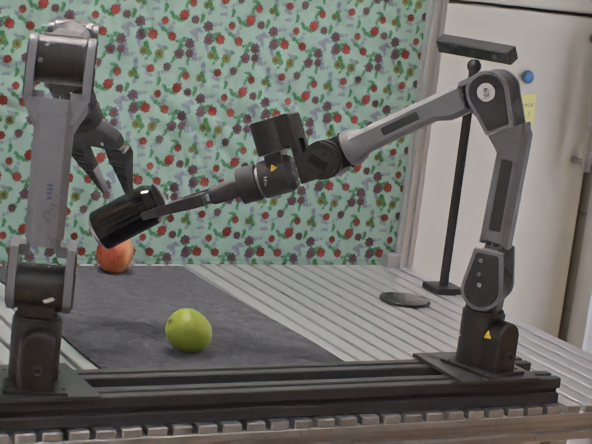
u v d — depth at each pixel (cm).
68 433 189.9
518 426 224.3
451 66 349.1
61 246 188.8
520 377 221.9
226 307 258.8
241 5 282.4
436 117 220.4
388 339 252.4
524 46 357.7
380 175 304.9
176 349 230.1
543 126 365.8
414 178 305.2
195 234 288.7
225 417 200.9
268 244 296.5
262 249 296.2
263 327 248.8
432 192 354.5
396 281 296.3
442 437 219.2
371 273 300.7
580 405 229.2
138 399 194.3
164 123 280.6
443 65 348.0
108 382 200.3
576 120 370.2
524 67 359.1
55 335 190.2
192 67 280.6
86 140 224.7
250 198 232.2
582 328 377.8
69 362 220.9
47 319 190.1
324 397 207.4
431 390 215.6
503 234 219.1
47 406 188.6
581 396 232.5
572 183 374.1
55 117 182.4
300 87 292.0
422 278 301.8
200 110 283.4
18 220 271.7
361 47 296.2
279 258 298.4
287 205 296.5
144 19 274.1
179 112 281.5
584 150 367.3
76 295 254.5
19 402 185.5
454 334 260.9
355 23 294.4
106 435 191.9
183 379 205.4
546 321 380.1
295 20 288.3
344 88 296.5
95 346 226.4
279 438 205.3
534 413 223.9
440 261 360.1
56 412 190.1
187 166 284.7
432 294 289.0
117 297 256.5
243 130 288.4
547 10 370.8
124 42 273.3
